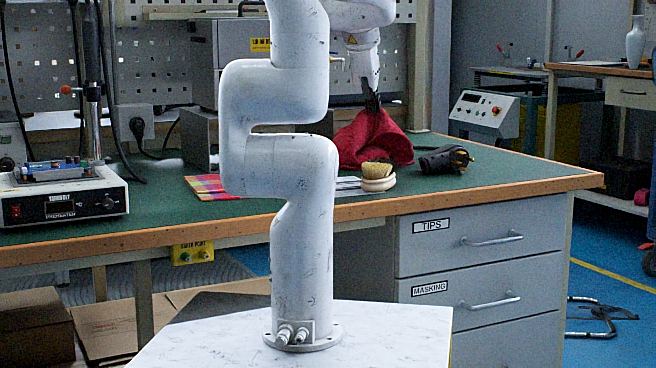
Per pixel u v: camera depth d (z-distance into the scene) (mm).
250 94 1094
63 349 2137
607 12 4399
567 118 4312
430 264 1516
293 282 1142
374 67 1619
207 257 1282
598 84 4295
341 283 1710
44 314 2168
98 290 2590
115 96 1781
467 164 1631
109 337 2272
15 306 2228
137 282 1961
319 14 1089
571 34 4667
